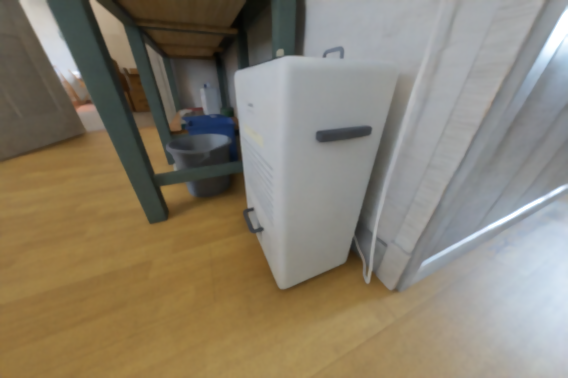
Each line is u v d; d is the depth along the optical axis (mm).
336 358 333
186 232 619
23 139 1337
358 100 263
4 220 680
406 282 416
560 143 444
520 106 270
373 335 363
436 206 320
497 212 508
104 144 1539
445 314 396
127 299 427
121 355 339
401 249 395
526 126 314
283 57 212
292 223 328
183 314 398
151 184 595
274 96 235
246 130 425
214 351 343
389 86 274
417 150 339
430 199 323
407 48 323
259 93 289
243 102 402
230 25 895
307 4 551
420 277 451
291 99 223
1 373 318
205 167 671
